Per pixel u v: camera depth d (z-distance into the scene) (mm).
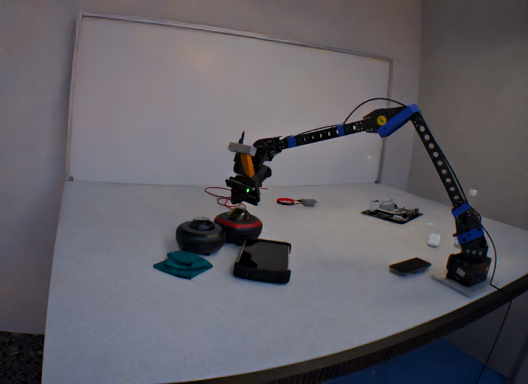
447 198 2010
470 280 785
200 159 1875
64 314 660
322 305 783
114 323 660
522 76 1580
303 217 1472
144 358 563
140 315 703
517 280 798
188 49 1834
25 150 1696
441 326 655
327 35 2120
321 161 2076
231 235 1124
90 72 1709
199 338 642
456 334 1688
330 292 847
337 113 2092
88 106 1713
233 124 1915
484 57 1838
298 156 2031
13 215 1686
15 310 1690
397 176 2330
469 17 1947
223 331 672
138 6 1819
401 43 2290
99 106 1727
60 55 1726
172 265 928
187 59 1835
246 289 858
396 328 661
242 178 1224
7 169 1673
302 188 1981
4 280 1674
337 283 896
